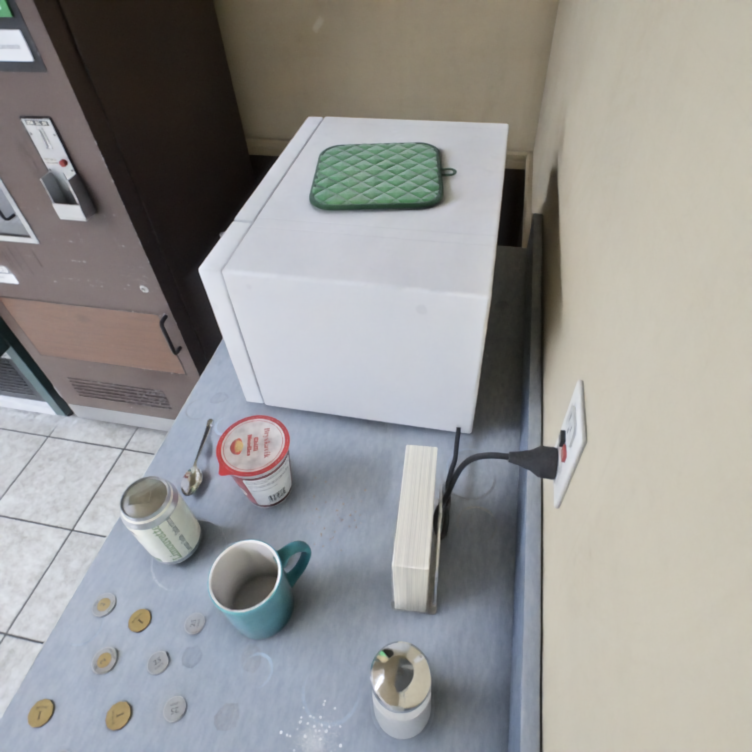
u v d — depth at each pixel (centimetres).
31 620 152.7
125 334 153.2
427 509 56.0
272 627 58.2
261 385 78.2
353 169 76.3
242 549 58.8
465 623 60.2
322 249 64.9
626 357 35.1
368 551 66.5
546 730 45.0
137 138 119.8
